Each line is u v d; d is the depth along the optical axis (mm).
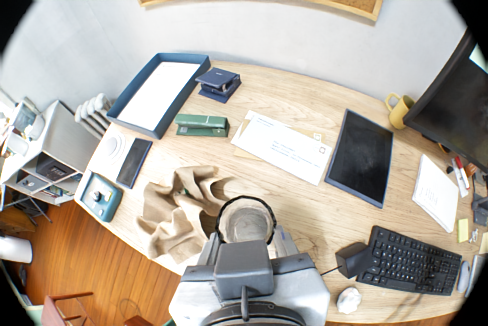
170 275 997
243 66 589
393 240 309
